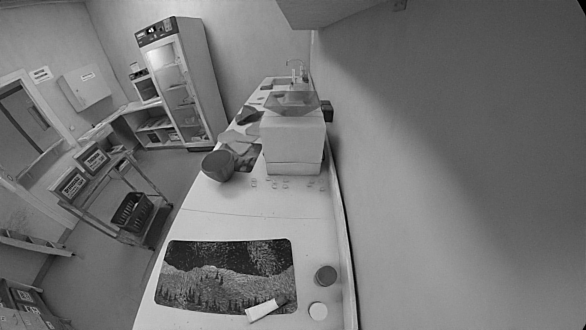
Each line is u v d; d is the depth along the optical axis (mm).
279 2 222
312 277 370
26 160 866
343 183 501
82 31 943
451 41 85
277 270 386
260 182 621
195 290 334
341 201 463
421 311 113
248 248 432
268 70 1922
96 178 742
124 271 974
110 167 823
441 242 113
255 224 492
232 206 543
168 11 1239
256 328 280
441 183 123
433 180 134
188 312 291
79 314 559
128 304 778
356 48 324
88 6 834
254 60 1821
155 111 2336
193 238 450
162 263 378
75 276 787
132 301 805
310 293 340
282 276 374
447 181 115
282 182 617
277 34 1573
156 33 1027
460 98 93
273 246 436
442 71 106
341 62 468
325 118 660
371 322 208
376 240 255
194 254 410
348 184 448
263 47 1695
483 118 73
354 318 243
